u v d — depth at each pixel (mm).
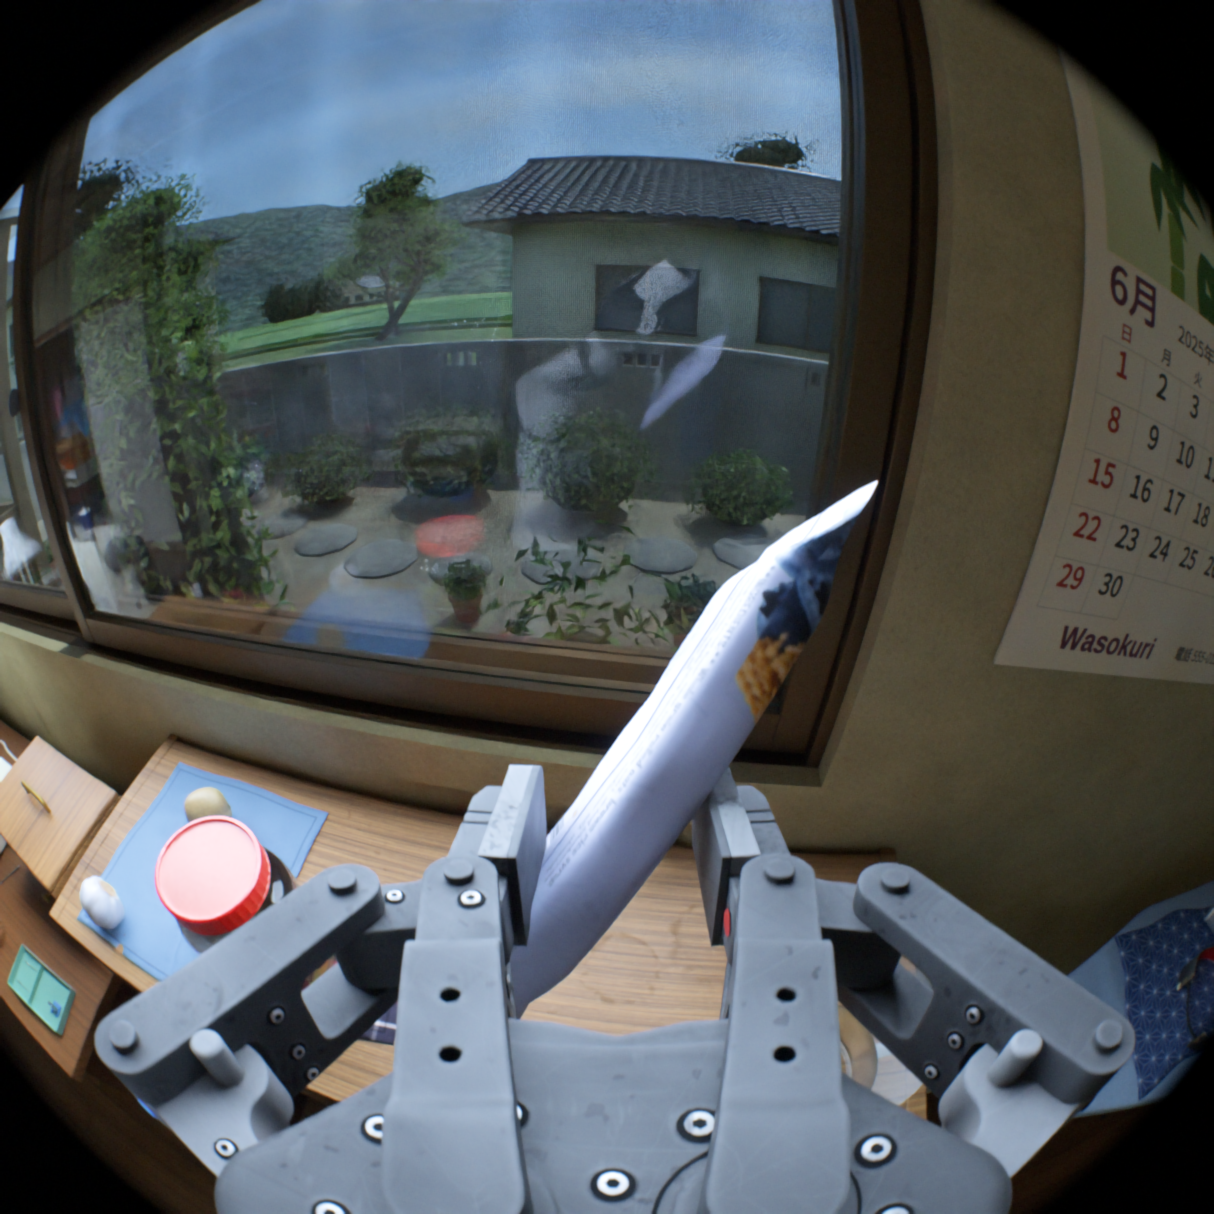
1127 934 408
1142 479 242
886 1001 71
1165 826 426
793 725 439
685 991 363
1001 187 182
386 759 487
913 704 376
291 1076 55
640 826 105
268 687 510
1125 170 130
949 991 56
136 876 377
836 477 329
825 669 406
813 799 441
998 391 251
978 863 474
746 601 114
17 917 392
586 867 103
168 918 352
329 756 502
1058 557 287
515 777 119
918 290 248
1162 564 267
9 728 698
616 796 108
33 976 330
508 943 88
